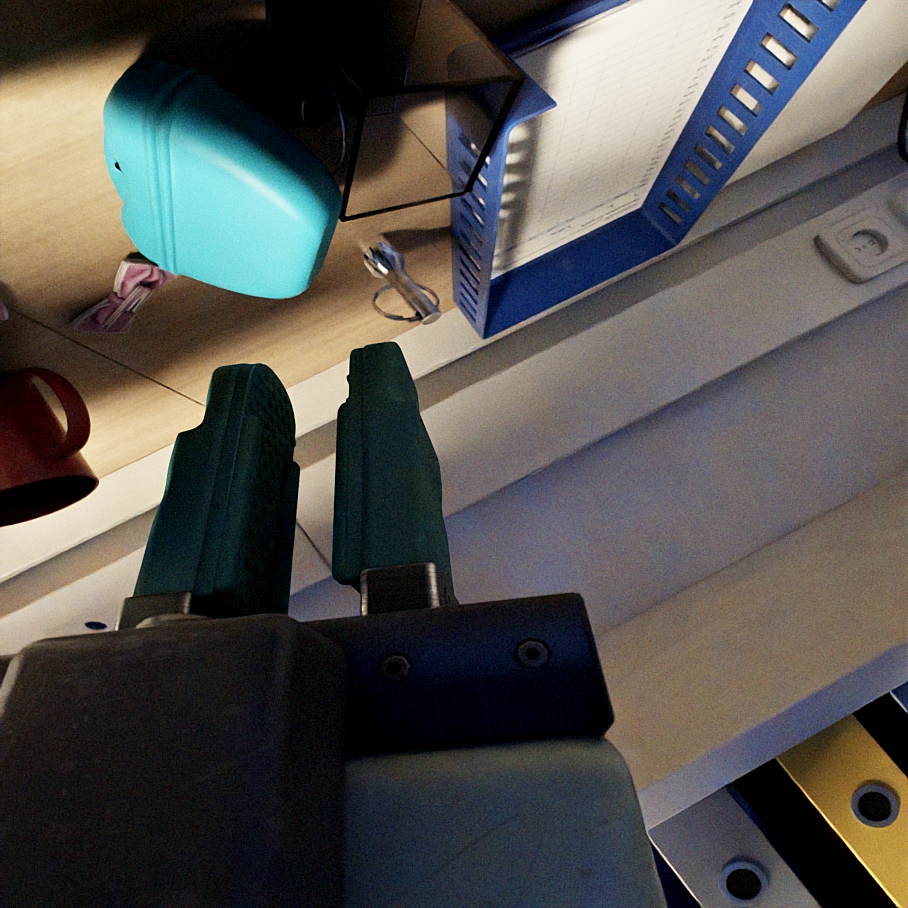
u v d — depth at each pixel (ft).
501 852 0.205
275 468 0.456
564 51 1.130
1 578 2.032
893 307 2.260
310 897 0.175
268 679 0.190
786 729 1.034
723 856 1.024
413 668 0.253
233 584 0.336
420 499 0.347
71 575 2.090
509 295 2.118
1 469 1.145
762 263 2.131
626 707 1.363
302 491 1.984
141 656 0.201
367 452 0.374
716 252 2.311
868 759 1.053
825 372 2.212
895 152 2.389
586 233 2.111
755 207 2.271
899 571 1.344
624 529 2.106
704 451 2.158
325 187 0.844
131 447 1.970
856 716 1.348
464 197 1.363
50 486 1.384
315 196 0.830
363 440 0.381
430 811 0.216
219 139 0.757
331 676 0.230
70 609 1.915
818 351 2.229
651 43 1.237
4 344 1.180
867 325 2.247
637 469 2.147
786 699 1.064
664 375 2.052
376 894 0.202
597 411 2.029
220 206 0.849
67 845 0.167
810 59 1.321
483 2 0.963
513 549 2.095
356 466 0.371
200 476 0.382
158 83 0.735
